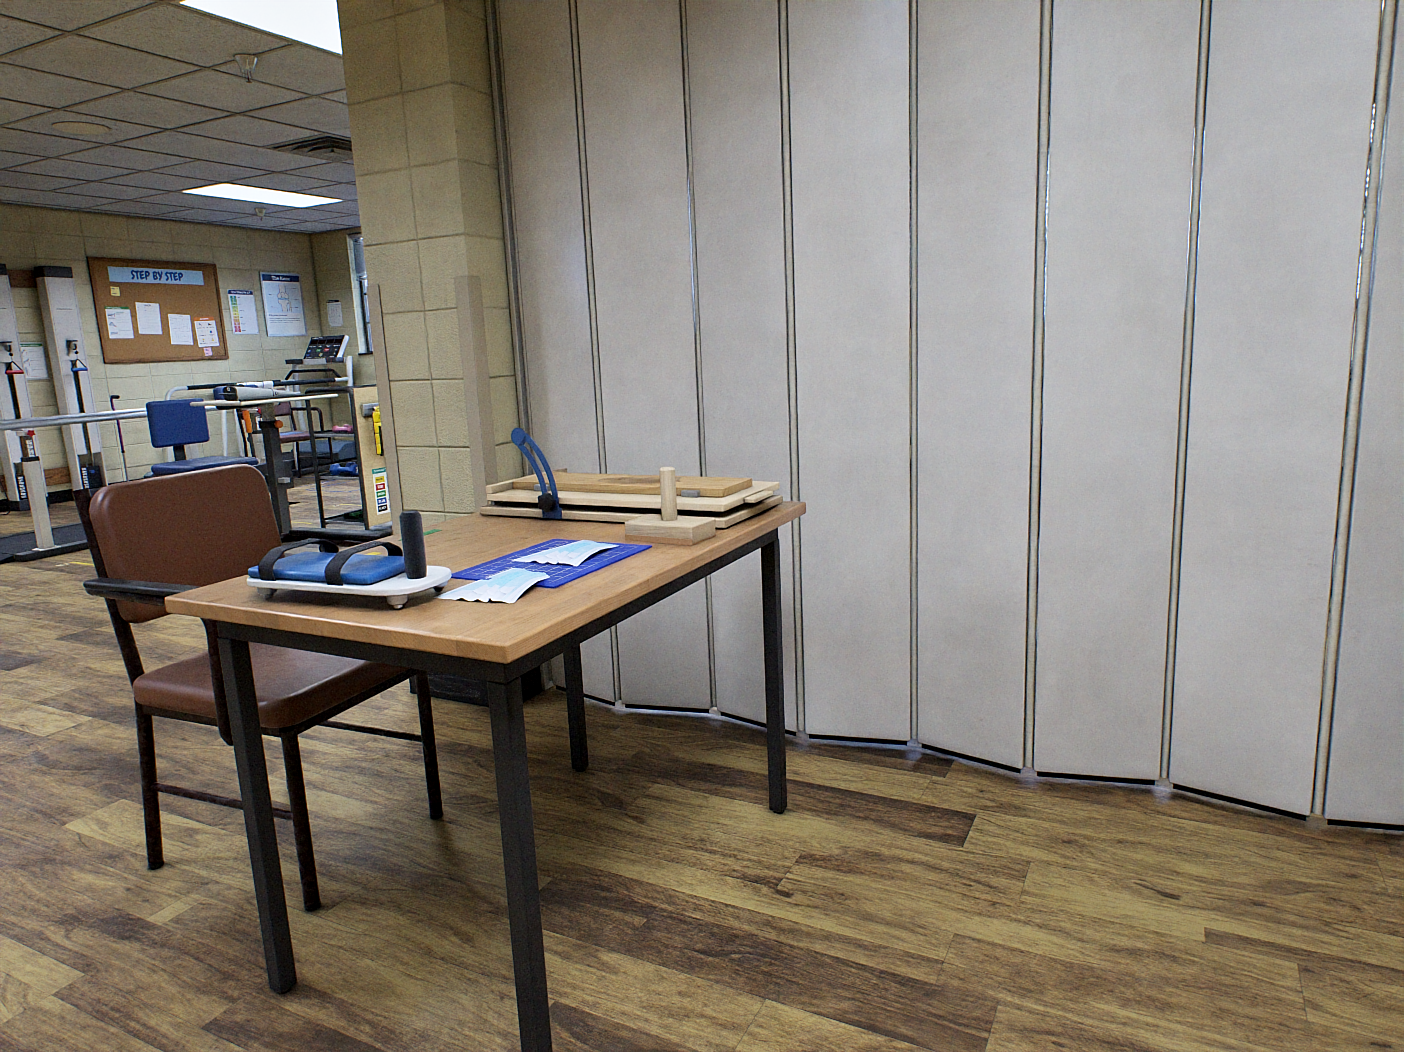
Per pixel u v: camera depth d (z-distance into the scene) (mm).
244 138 5677
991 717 2327
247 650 1535
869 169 2233
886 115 2199
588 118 2515
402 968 1693
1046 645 2218
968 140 2112
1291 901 1769
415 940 1772
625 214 2540
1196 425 2029
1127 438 2081
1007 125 2052
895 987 1585
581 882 1939
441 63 2545
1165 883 1844
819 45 2208
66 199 7421
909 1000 1553
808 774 2373
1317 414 1885
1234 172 1903
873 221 2253
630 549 1661
